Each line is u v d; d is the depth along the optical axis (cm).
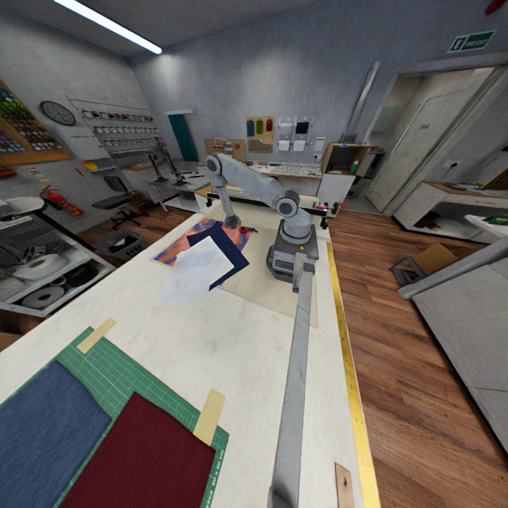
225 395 30.9
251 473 23.8
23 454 25.2
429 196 183.9
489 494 59.1
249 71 189.2
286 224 43.0
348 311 119.9
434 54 133.9
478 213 180.0
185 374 33.7
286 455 11.3
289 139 226.0
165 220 249.1
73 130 187.2
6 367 35.0
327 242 73.2
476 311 81.7
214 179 43.9
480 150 162.6
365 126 184.0
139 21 158.7
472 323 82.3
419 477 62.2
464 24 120.0
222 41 179.5
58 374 33.6
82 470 24.0
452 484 60.9
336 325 41.8
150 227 230.9
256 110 215.9
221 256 65.3
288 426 12.4
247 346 37.9
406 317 115.5
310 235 44.2
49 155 179.7
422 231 201.3
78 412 28.9
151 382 32.5
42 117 170.5
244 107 219.0
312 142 217.3
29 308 102.6
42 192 178.2
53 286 113.5
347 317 116.0
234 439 26.4
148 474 23.6
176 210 281.2
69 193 203.0
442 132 173.6
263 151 249.4
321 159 228.5
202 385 32.2
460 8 116.4
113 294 50.7
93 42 193.8
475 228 179.8
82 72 192.0
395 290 135.2
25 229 120.9
